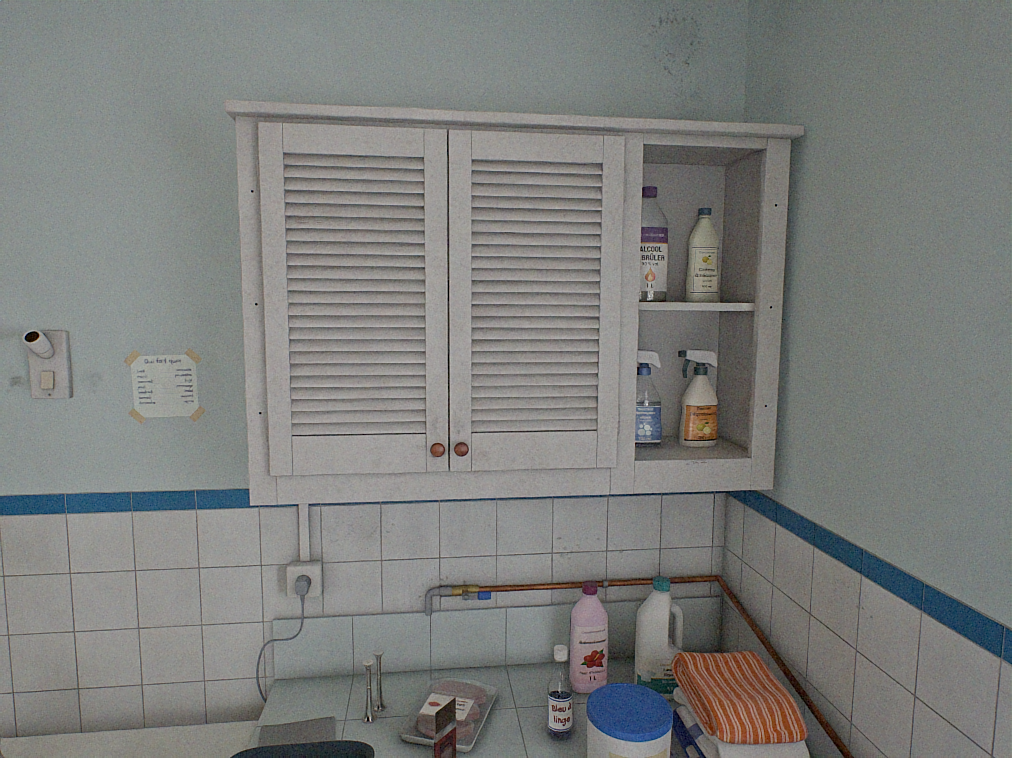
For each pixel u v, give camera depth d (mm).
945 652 1029
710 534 1780
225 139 1524
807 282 1401
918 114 1085
